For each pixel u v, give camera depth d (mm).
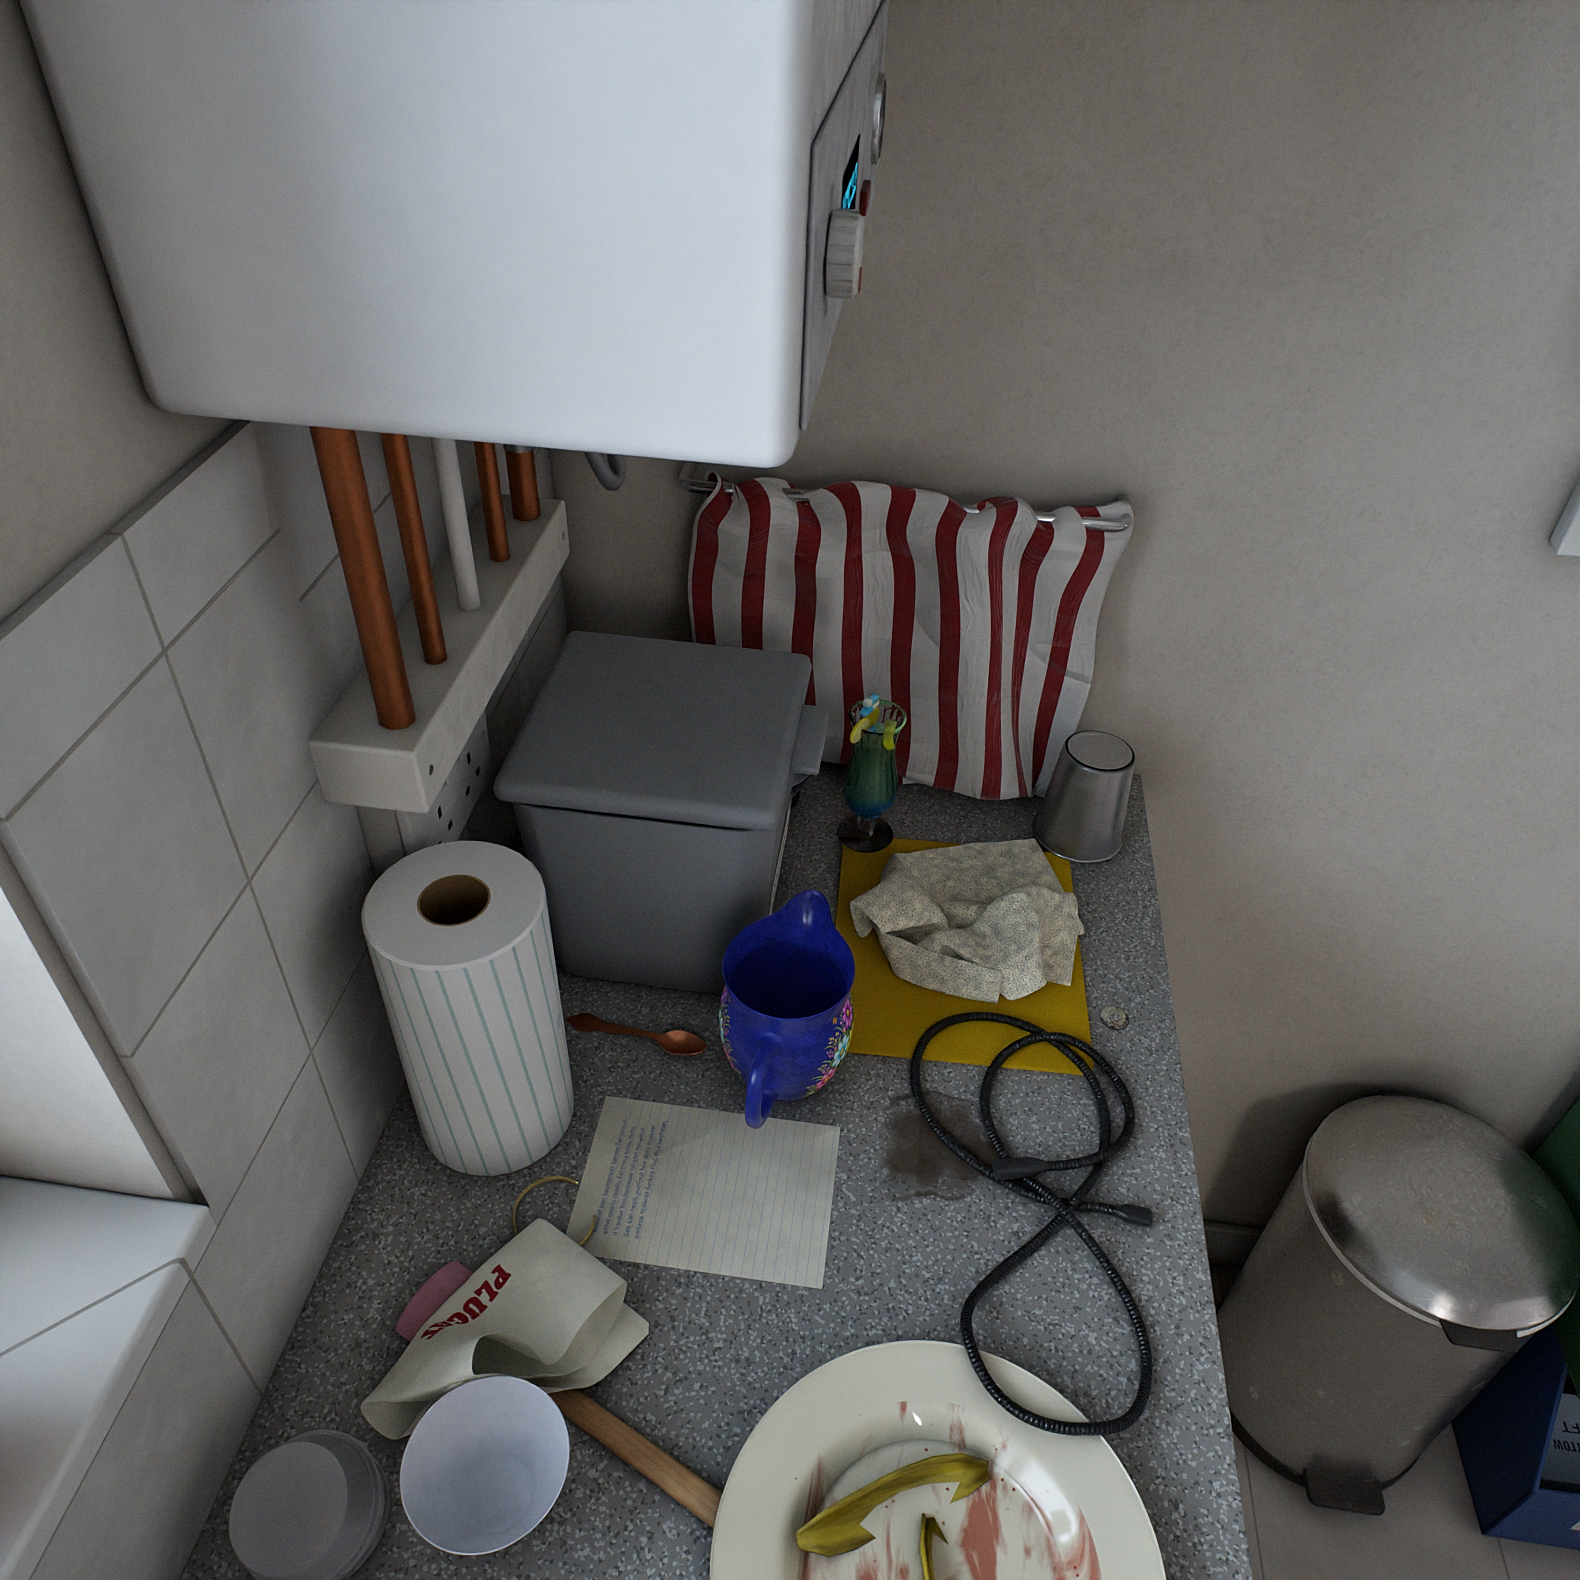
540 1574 670
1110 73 846
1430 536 1033
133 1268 597
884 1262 815
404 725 711
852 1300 795
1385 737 1170
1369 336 936
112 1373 559
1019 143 882
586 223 452
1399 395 961
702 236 449
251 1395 721
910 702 1119
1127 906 1078
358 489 615
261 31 425
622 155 435
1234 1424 1600
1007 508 1005
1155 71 842
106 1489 583
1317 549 1055
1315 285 917
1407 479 1004
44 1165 623
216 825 613
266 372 509
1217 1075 1531
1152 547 1074
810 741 902
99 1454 574
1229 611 1105
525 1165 857
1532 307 907
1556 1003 1370
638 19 407
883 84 693
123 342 513
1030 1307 795
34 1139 606
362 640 673
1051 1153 884
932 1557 677
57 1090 572
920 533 1019
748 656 972
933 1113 906
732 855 862
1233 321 942
